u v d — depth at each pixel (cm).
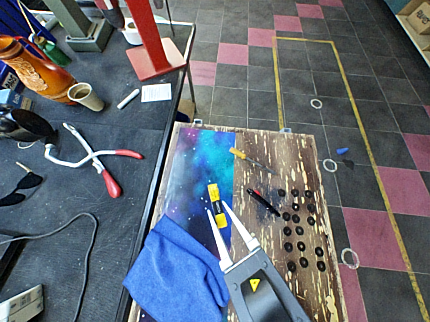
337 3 235.2
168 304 33.1
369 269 100.9
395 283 98.2
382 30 208.8
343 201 117.9
